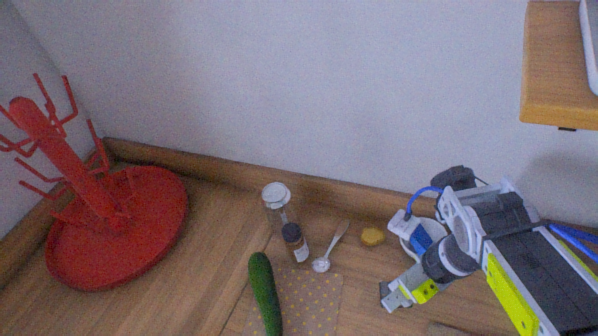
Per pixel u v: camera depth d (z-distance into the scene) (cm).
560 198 66.1
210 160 99.2
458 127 64.1
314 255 84.5
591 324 28.8
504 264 35.6
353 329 71.9
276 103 77.2
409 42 56.8
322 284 79.0
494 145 63.8
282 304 77.6
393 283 58.1
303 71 68.6
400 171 77.1
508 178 45.5
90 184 87.5
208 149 99.1
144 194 107.3
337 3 56.9
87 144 111.8
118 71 90.3
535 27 41.6
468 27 51.8
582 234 38.0
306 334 72.5
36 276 94.7
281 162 90.7
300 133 80.8
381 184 82.3
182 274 87.4
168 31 74.6
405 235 57.0
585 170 60.2
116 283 86.3
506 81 55.1
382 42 58.5
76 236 100.9
